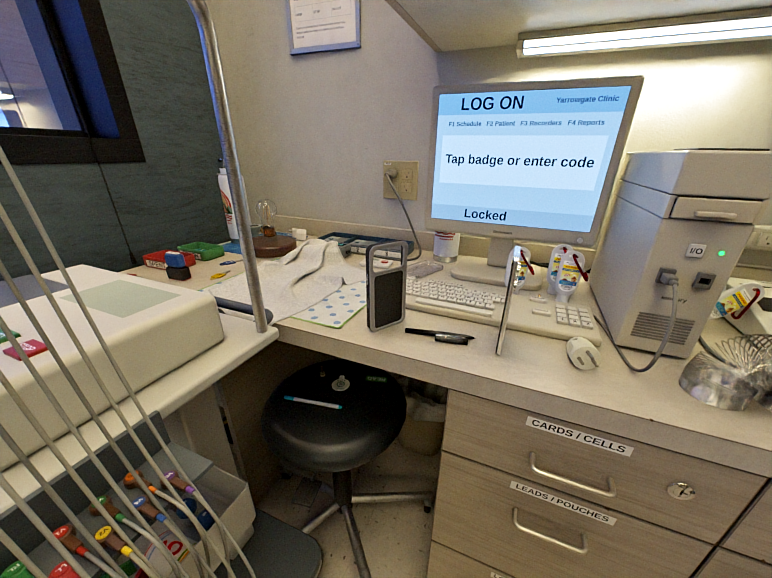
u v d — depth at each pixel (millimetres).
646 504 436
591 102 618
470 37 714
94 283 443
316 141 1050
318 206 1145
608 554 496
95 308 374
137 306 381
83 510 281
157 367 365
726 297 565
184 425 556
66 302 388
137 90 895
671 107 697
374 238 1053
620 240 597
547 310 600
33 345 296
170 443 345
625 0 531
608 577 514
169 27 940
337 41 903
